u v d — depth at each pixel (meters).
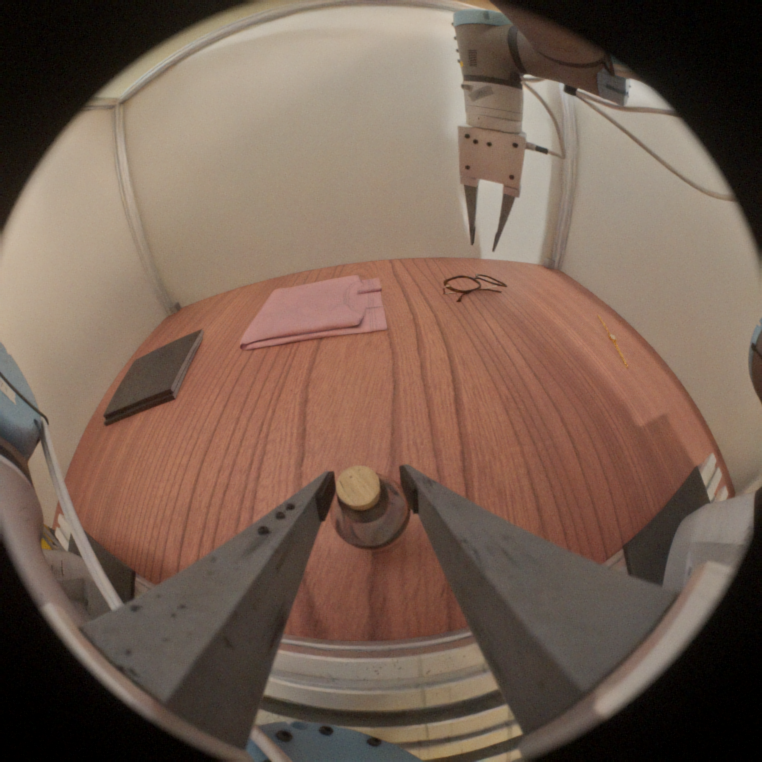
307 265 0.548
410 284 0.427
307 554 0.050
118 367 0.352
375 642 0.086
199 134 0.210
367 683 0.051
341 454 0.195
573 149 0.238
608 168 0.182
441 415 0.214
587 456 0.159
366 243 0.521
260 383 0.266
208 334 0.383
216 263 0.493
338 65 0.151
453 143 0.324
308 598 0.112
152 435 0.217
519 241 0.507
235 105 0.183
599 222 0.309
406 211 0.463
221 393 0.260
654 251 0.182
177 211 0.348
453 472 0.175
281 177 0.368
